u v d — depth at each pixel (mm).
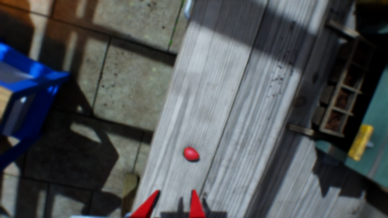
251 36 389
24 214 1260
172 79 381
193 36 370
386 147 324
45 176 1231
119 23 1124
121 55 1162
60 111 1168
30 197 1243
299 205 508
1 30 1019
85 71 1145
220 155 433
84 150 1242
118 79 1188
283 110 437
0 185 1192
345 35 421
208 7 363
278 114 437
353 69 404
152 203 230
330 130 421
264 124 436
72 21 1078
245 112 421
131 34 1148
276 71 414
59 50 1095
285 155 464
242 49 391
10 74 854
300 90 434
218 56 386
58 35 1078
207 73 389
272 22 390
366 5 387
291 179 483
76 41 1101
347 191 531
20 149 917
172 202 437
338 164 498
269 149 452
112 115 1227
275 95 425
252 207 480
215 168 437
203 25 368
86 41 1111
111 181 1317
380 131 338
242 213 479
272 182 474
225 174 445
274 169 467
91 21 1096
